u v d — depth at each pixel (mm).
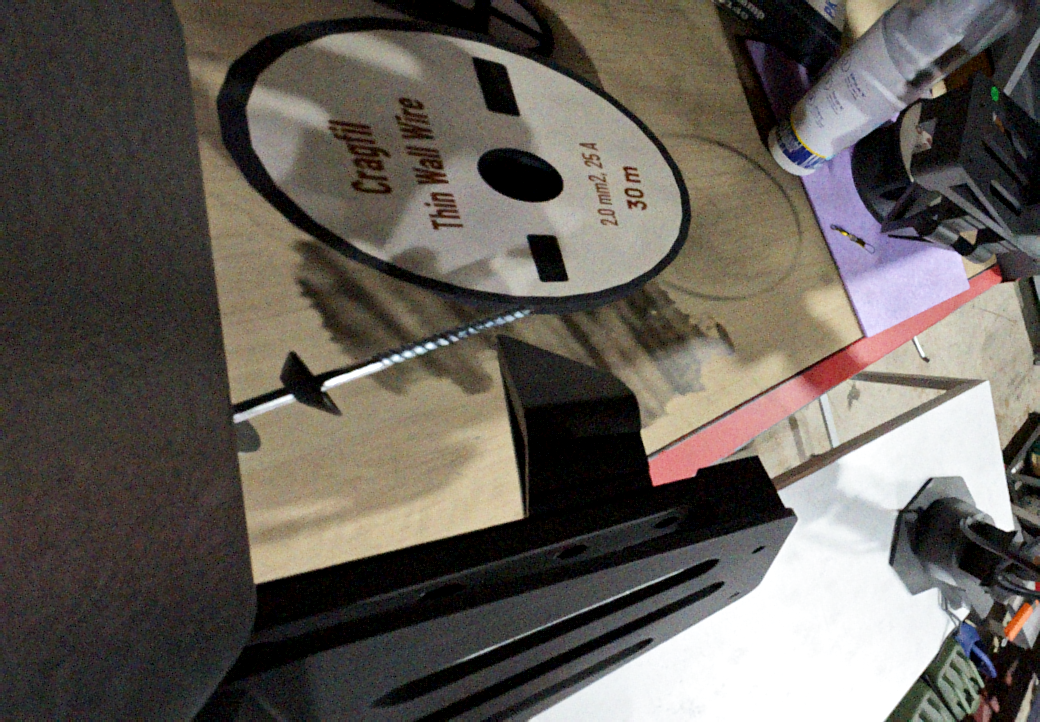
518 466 94
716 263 227
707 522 81
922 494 572
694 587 73
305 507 130
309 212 101
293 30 100
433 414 150
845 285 293
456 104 119
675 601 77
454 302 153
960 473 658
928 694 1277
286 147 99
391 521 142
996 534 542
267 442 125
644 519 72
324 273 132
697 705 353
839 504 473
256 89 96
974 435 691
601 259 145
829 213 280
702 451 220
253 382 123
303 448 129
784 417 257
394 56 111
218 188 120
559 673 64
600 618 60
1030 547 385
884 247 320
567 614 54
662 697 333
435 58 117
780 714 412
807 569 439
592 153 144
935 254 369
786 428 1335
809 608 440
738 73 239
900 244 334
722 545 68
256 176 96
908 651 558
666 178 161
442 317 151
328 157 103
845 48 300
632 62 199
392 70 111
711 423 224
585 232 142
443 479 151
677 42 214
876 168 284
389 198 110
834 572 466
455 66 119
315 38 102
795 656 426
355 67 106
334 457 134
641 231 154
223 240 120
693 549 63
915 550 552
